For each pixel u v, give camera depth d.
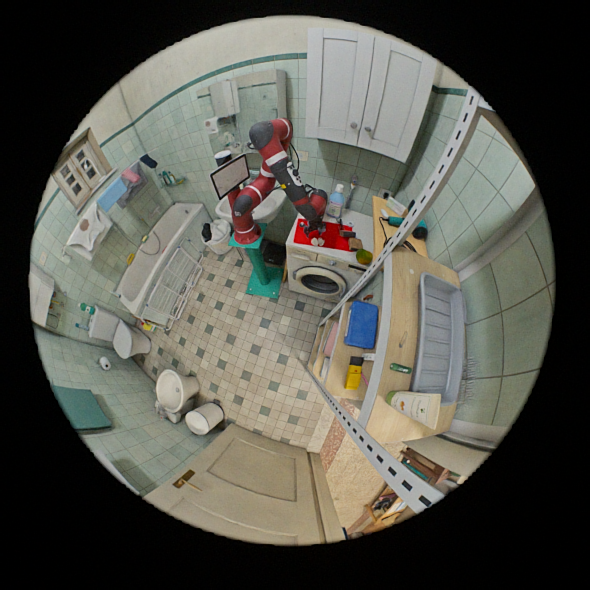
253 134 0.395
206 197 1.597
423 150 0.496
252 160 1.066
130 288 1.341
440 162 0.139
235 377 1.364
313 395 1.291
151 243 1.584
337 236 1.025
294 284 1.569
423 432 0.154
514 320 0.088
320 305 1.698
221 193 0.656
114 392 0.548
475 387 0.136
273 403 1.256
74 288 0.542
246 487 0.359
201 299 1.730
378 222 0.586
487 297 0.189
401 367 0.220
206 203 1.698
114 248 1.055
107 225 0.733
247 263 1.937
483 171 0.152
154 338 1.483
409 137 0.419
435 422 0.089
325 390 0.518
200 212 1.719
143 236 1.462
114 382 0.653
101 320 0.869
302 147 0.879
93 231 0.580
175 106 0.523
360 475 0.748
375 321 0.617
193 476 0.283
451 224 0.365
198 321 1.612
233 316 1.649
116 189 0.635
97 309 0.822
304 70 0.346
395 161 0.724
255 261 1.331
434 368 0.217
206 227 1.822
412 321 0.270
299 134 0.789
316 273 1.148
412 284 0.308
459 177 0.279
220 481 0.336
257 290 1.766
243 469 0.529
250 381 1.353
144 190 1.212
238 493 0.284
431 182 0.177
